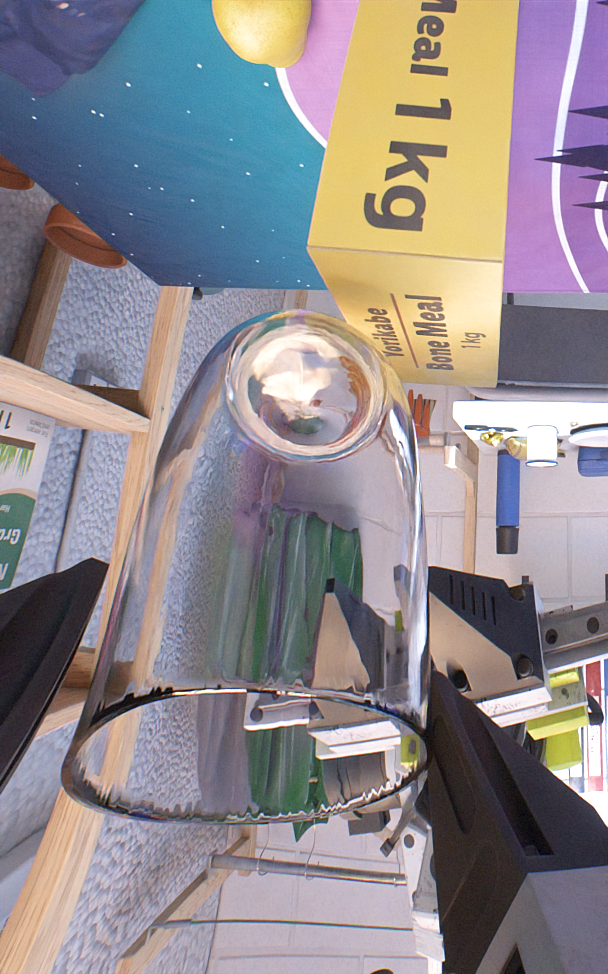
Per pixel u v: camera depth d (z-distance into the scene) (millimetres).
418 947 234
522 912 83
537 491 1823
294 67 429
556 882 88
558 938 77
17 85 399
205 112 462
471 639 203
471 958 86
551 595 1703
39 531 860
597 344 1038
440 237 183
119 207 580
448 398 1915
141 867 1036
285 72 432
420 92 202
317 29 399
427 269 187
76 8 312
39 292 862
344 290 199
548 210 632
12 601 73
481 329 236
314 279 762
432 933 237
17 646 71
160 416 827
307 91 453
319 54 420
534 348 1003
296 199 590
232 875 1292
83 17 321
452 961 90
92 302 1041
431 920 207
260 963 1226
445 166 193
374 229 179
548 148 538
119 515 741
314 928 1267
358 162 186
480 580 218
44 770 846
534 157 549
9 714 61
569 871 92
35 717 62
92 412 686
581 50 435
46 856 577
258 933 1249
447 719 123
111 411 711
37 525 857
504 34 220
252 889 1285
